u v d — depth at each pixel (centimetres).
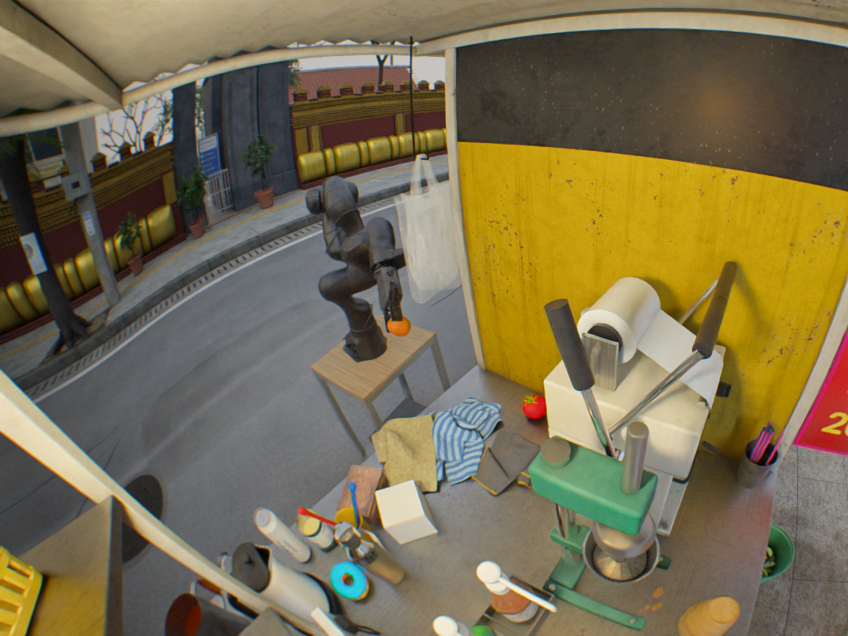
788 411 73.0
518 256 86.3
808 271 60.8
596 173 70.1
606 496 35.2
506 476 73.7
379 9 43.0
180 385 110.3
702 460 84.7
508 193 80.5
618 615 45.6
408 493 57.9
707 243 66.6
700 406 52.5
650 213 68.9
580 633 42.6
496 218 84.7
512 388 104.6
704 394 53.1
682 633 42.0
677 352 57.7
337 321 244.2
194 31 13.8
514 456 79.4
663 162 64.2
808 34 46.0
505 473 74.6
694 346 41.4
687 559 59.3
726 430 81.7
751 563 57.3
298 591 23.2
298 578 26.3
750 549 60.6
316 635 15.4
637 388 56.9
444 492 68.1
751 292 66.7
